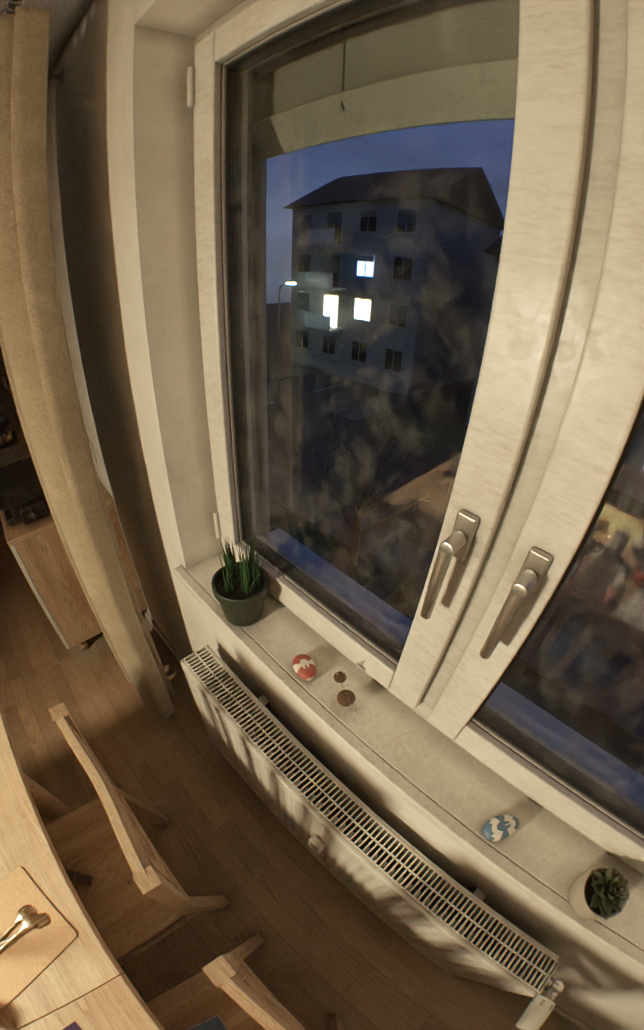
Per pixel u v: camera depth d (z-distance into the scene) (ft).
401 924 2.367
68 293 3.433
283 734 2.887
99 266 2.539
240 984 1.085
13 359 2.175
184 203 1.999
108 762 4.400
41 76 1.221
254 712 3.052
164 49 1.321
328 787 2.750
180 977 2.400
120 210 1.980
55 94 2.122
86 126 1.913
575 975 1.466
